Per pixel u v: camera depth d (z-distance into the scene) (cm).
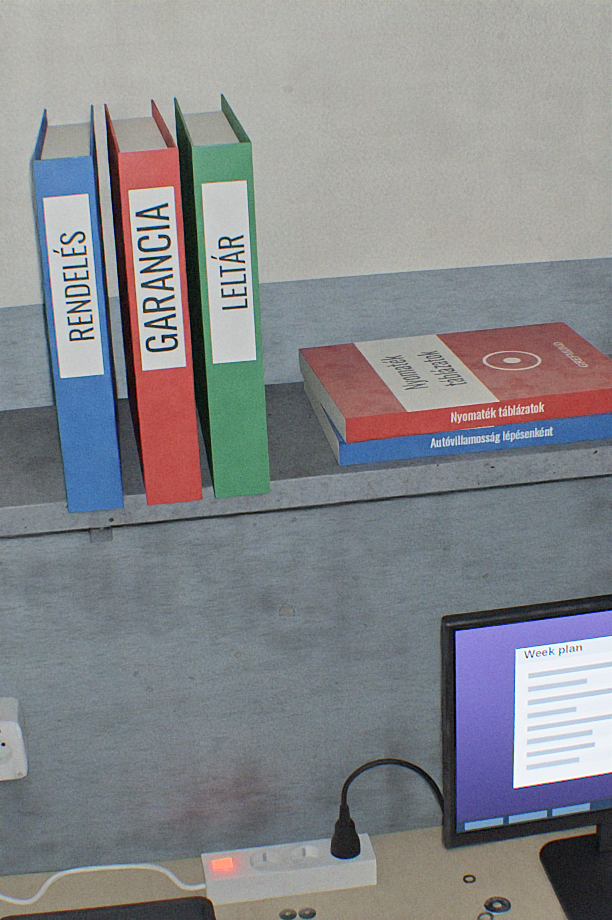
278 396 153.5
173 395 125.8
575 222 157.1
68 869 179.4
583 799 162.8
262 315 155.4
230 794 178.7
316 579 168.8
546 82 150.4
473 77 149.0
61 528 131.7
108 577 164.3
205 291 122.7
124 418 149.4
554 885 171.2
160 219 119.6
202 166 118.5
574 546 172.9
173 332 123.6
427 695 177.6
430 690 177.4
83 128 138.0
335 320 157.0
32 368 153.4
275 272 153.8
